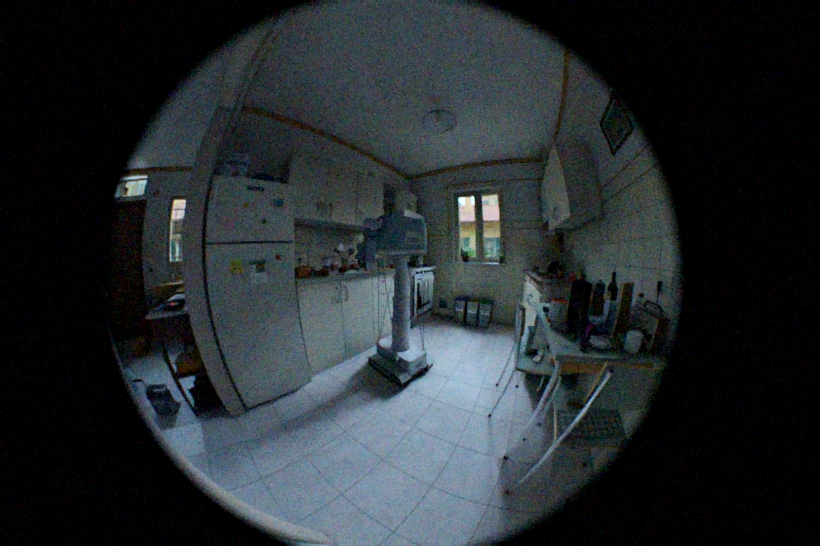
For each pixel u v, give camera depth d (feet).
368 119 4.911
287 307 3.361
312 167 4.334
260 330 2.832
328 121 4.728
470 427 2.477
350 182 5.603
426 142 6.493
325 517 0.636
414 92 3.507
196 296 1.762
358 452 2.031
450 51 1.725
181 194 3.845
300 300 3.770
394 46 1.738
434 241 9.952
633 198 0.841
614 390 0.437
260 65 1.323
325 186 4.829
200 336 1.762
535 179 5.996
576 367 1.133
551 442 1.371
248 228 2.545
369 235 3.842
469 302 8.047
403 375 4.032
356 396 3.626
